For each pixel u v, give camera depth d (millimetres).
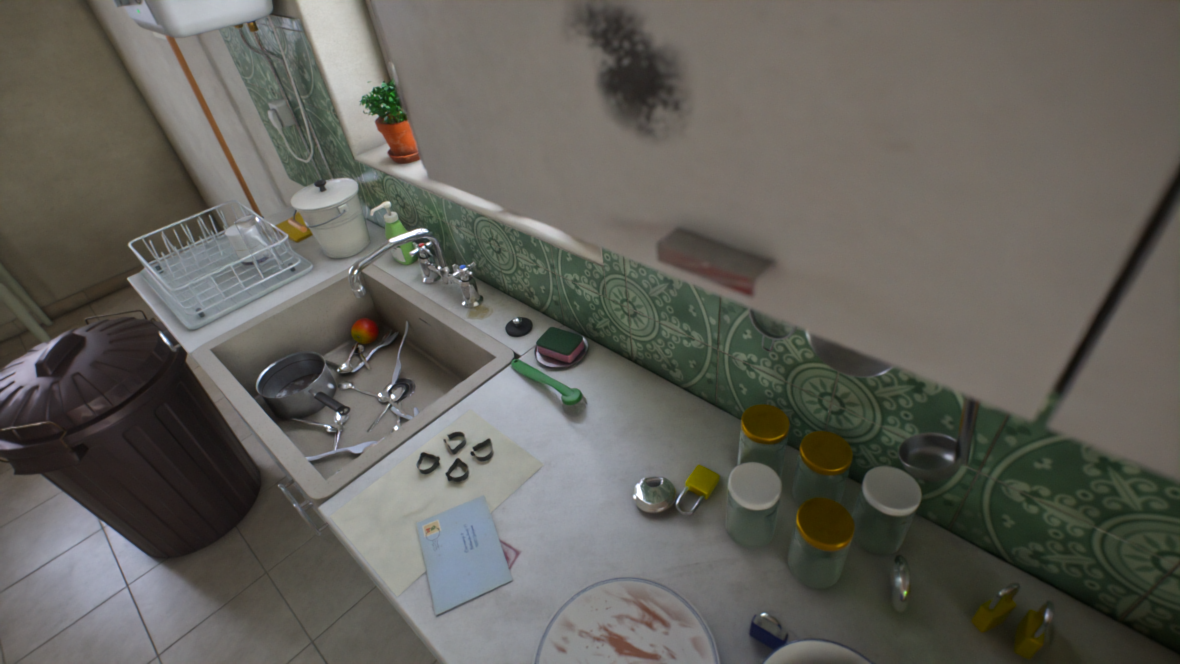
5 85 2757
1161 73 216
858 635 747
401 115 1476
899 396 779
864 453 879
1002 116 257
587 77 412
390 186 1544
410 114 611
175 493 1822
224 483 1968
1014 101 251
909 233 313
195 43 2039
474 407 1126
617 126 418
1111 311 280
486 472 1003
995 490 754
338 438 1336
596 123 431
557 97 444
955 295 314
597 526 903
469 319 1344
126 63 2978
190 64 2215
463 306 1386
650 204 437
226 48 1852
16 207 2941
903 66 273
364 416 1382
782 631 709
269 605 1806
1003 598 724
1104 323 285
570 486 965
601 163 450
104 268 3301
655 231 449
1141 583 684
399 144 1496
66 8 2810
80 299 3267
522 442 1047
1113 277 261
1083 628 727
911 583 790
